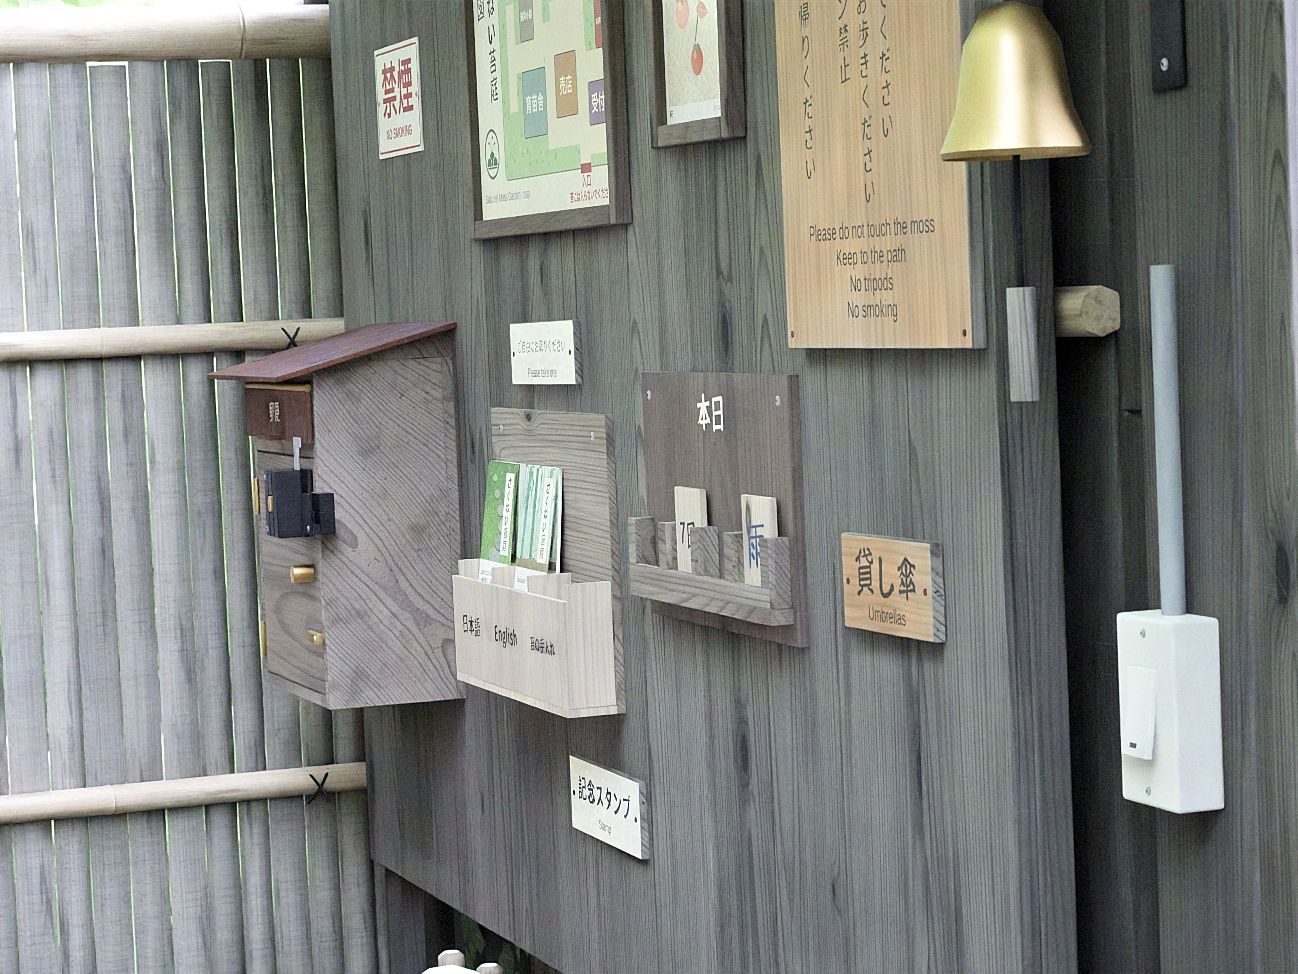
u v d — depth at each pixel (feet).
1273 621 6.403
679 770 9.163
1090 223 7.155
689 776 9.086
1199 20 6.523
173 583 12.683
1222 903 6.654
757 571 8.303
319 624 11.098
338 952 12.981
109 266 12.563
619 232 9.373
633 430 9.362
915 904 7.638
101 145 12.537
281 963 12.917
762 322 8.345
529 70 10.026
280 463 11.517
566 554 9.951
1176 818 6.819
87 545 12.574
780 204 8.177
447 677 11.170
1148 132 6.753
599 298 9.582
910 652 7.576
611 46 9.211
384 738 12.337
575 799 10.011
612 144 9.227
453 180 10.978
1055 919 7.145
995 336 7.043
